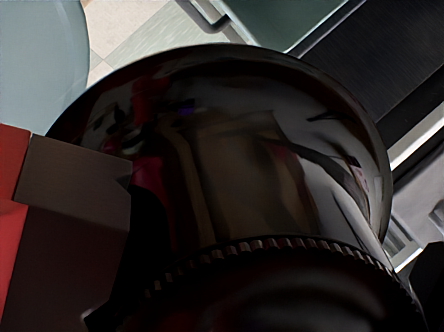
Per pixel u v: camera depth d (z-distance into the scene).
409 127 1.293
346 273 0.078
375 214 0.109
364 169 0.104
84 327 0.076
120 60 1.747
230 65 0.097
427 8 1.286
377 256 0.082
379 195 0.108
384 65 1.281
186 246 0.078
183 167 0.088
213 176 0.085
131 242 0.083
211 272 0.075
